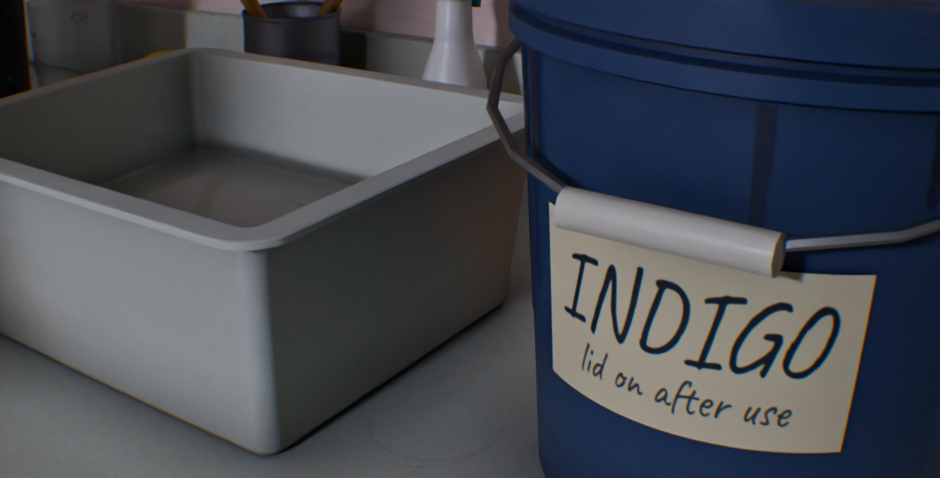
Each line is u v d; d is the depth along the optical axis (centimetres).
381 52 104.1
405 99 70.9
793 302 37.8
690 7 34.9
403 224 56.4
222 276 48.4
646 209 36.9
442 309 62.6
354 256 53.4
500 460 52.9
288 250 48.8
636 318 41.1
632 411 42.7
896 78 34.1
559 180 40.2
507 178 64.7
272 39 96.3
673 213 36.5
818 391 39.1
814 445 40.1
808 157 35.8
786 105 35.3
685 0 34.9
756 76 34.7
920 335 38.9
